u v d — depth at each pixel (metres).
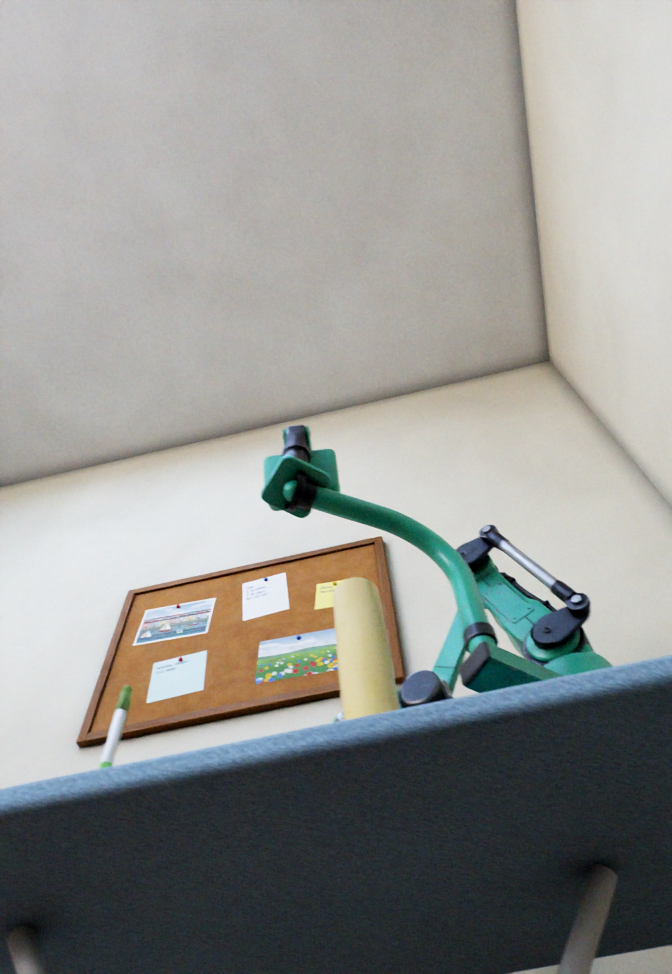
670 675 0.537
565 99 1.507
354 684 0.637
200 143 1.812
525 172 1.878
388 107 1.792
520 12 1.679
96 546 1.793
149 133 1.796
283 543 1.615
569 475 1.589
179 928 0.652
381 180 1.872
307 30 1.708
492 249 1.967
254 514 1.753
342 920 0.657
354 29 1.711
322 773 0.562
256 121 1.794
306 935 0.666
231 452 2.084
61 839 0.586
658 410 1.374
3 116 1.764
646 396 1.420
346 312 2.032
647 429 1.454
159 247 1.926
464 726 0.546
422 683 0.864
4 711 1.340
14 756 1.235
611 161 1.336
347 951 0.681
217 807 0.575
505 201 1.910
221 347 2.064
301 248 1.944
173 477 2.029
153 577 1.615
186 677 1.292
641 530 1.373
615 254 1.418
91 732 1.221
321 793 0.573
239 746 0.570
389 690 0.633
